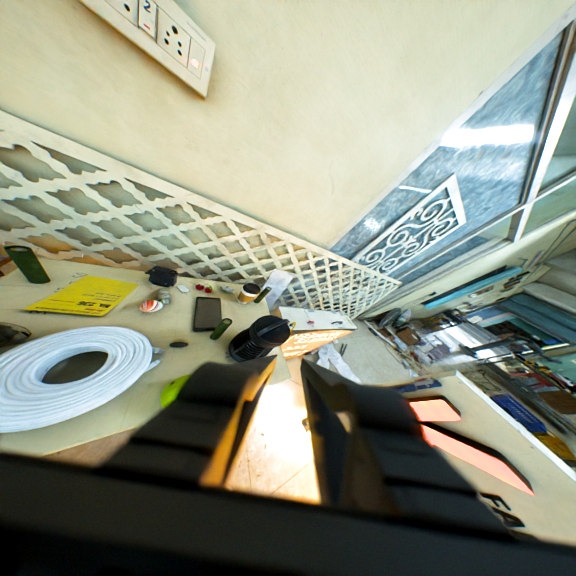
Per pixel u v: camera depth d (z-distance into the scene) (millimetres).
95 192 400
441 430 772
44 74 274
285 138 431
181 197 464
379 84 391
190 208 492
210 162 431
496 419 676
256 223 597
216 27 279
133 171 394
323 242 821
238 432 60
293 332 667
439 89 429
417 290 2087
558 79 496
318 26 304
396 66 374
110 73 289
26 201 401
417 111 458
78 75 282
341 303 1398
